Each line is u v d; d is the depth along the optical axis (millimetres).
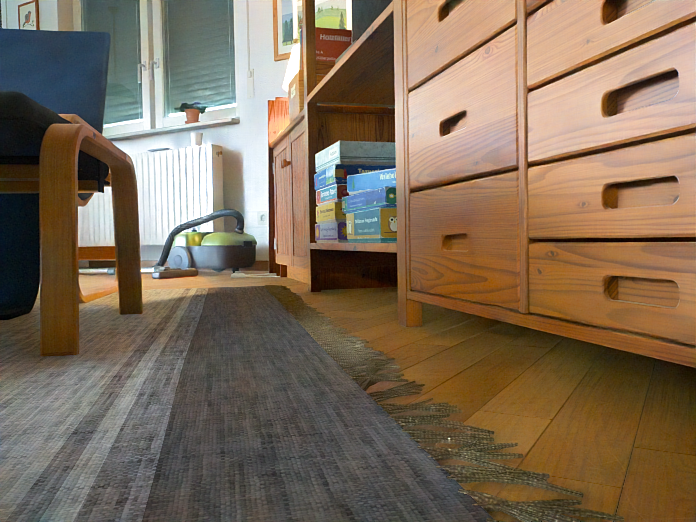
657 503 379
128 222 1379
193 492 395
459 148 921
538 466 444
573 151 659
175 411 586
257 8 3407
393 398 641
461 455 454
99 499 387
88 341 1020
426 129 1039
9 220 1517
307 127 1954
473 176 886
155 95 3948
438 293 1009
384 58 1491
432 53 1007
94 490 402
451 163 949
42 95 2184
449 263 965
